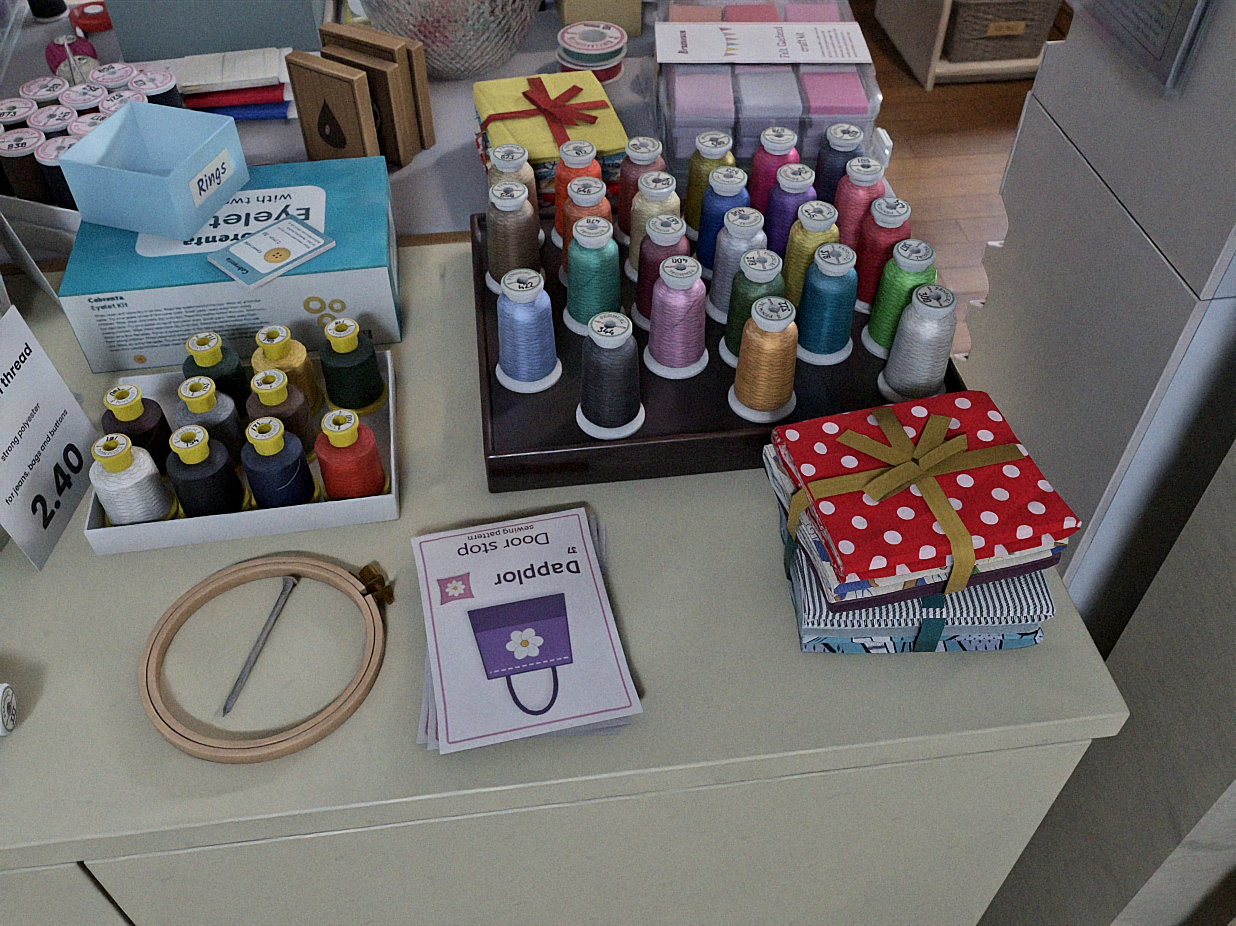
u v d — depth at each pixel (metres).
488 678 0.567
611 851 0.615
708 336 0.748
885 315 0.713
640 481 0.689
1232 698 0.601
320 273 0.730
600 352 0.637
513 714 0.554
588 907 0.668
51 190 0.825
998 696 0.581
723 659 0.597
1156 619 0.667
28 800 0.538
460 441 0.714
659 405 0.699
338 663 0.594
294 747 0.552
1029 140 0.770
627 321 0.639
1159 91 0.616
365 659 0.585
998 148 2.445
